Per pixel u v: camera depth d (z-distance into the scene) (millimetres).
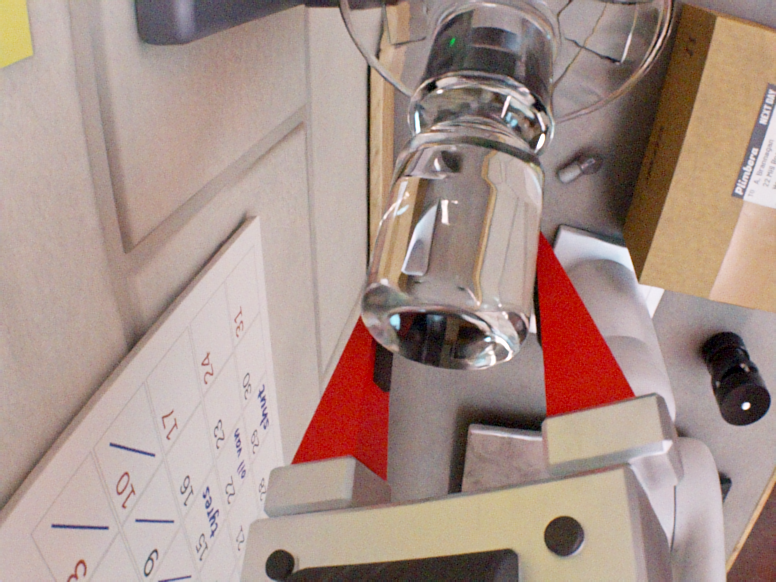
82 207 190
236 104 297
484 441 759
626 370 486
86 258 195
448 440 826
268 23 322
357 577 95
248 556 119
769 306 539
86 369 200
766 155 477
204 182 274
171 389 247
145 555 232
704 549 358
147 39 198
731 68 451
